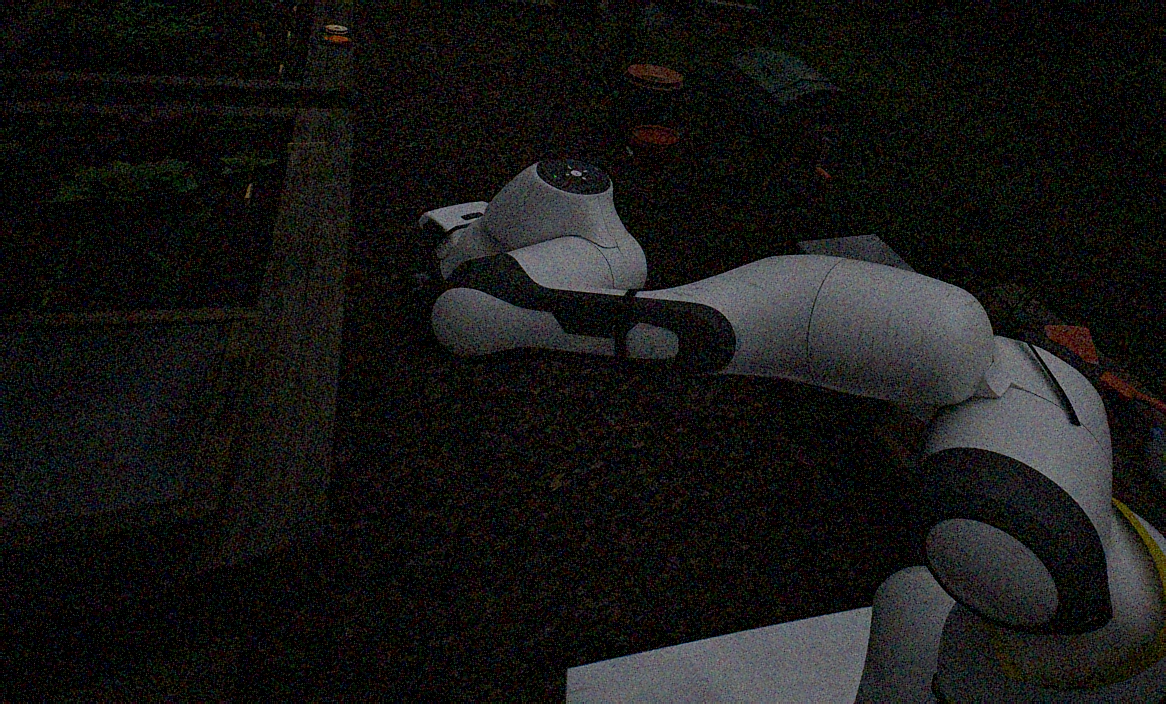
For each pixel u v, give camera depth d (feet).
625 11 13.260
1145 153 18.613
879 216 11.648
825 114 8.841
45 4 8.022
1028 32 27.155
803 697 2.669
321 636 4.488
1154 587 1.366
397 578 4.862
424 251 7.998
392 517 5.212
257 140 6.662
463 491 5.496
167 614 3.258
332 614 4.603
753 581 5.407
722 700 2.594
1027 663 1.430
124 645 3.242
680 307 1.527
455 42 14.892
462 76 13.175
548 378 6.674
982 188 14.108
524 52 15.399
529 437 6.048
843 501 6.240
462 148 10.486
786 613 5.265
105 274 4.752
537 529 5.358
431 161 9.916
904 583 2.035
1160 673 1.346
